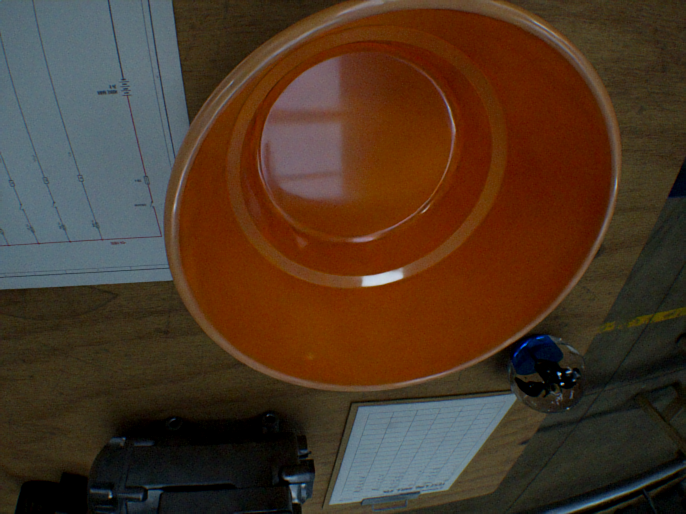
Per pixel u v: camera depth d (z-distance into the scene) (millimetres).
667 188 305
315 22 101
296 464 352
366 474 535
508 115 194
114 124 215
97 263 268
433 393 435
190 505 305
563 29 218
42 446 404
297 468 346
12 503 502
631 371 2176
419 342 225
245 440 375
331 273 253
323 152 237
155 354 334
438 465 555
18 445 399
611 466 3335
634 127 265
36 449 407
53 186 230
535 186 197
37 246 252
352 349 222
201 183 155
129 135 220
